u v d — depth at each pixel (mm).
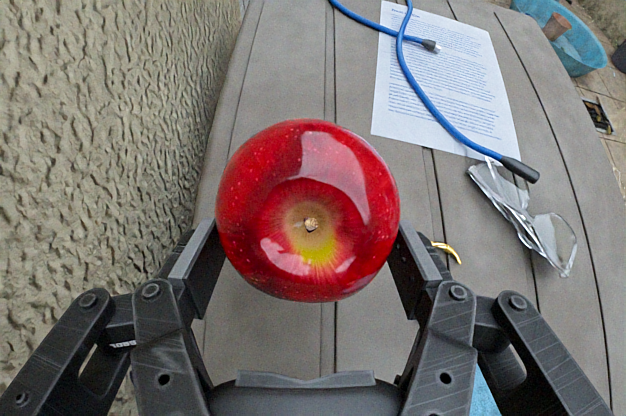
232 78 254
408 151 236
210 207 202
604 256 214
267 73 256
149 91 220
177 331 51
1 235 89
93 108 151
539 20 1527
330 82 262
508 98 282
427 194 221
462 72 288
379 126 243
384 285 189
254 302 176
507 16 366
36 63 101
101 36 147
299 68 262
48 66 109
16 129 95
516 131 262
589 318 188
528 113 277
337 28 295
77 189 143
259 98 243
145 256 229
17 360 88
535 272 202
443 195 222
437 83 274
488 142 250
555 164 252
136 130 207
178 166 298
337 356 168
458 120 257
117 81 173
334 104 252
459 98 270
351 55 277
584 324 186
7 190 93
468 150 243
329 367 166
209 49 357
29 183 106
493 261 203
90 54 140
